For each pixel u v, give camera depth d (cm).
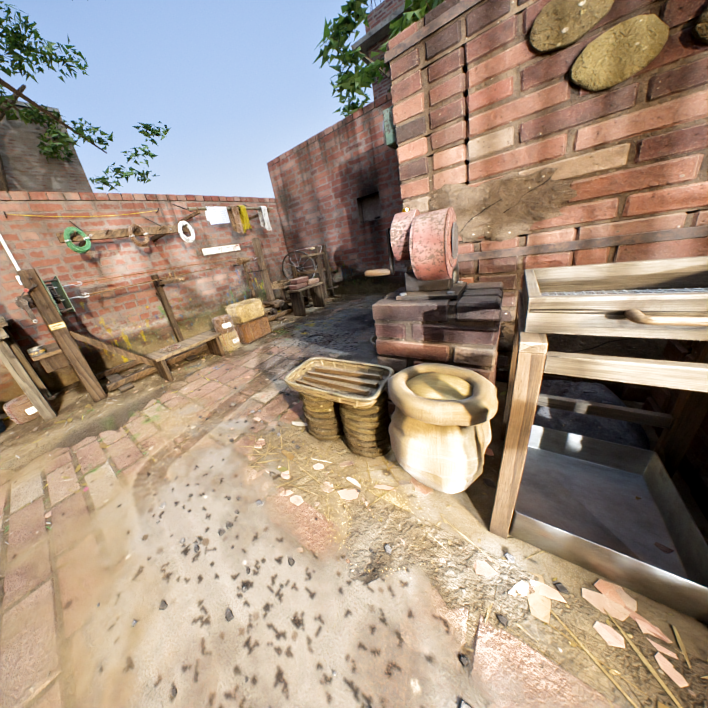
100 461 109.9
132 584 59.8
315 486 77.9
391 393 66.2
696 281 41.8
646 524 50.2
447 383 61.7
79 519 81.5
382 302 88.7
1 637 53.3
